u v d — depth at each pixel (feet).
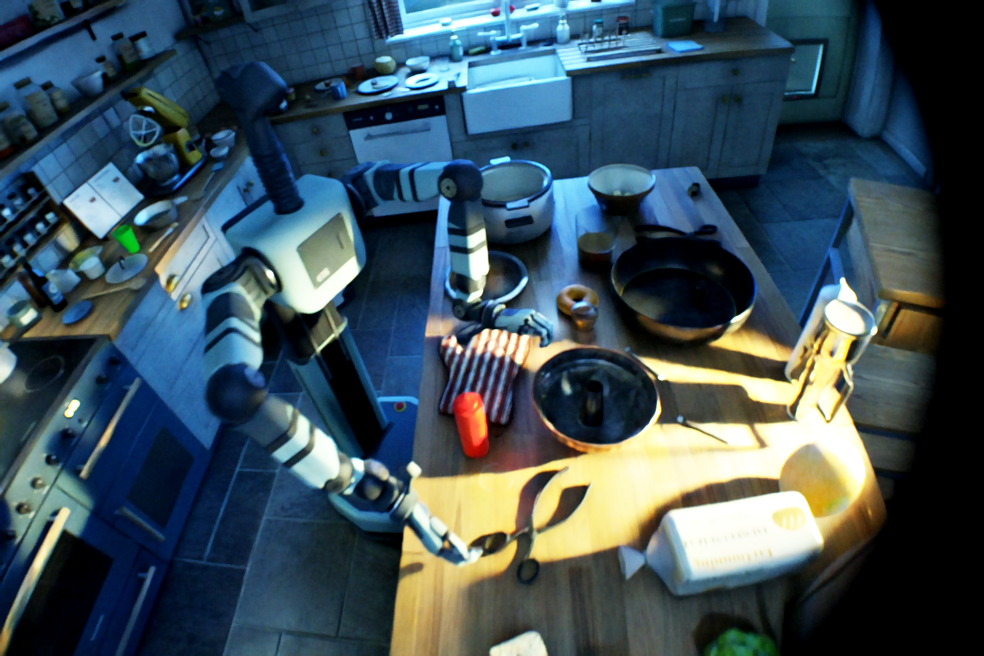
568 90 8.329
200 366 6.931
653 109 8.451
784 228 8.218
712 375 3.270
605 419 3.225
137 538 5.318
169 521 5.882
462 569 2.720
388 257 10.189
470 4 9.953
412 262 9.877
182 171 8.145
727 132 8.471
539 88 8.379
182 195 7.644
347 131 9.535
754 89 7.865
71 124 6.215
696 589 2.212
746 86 7.859
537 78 9.596
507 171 5.097
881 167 8.824
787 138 10.293
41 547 3.970
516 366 3.642
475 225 3.271
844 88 9.847
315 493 6.498
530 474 3.065
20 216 6.109
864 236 3.620
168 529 5.843
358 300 9.347
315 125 9.534
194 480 6.464
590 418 3.127
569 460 3.074
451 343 3.941
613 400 3.305
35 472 4.205
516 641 2.268
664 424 3.095
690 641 2.156
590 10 9.086
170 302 6.421
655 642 2.202
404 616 2.589
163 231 6.833
